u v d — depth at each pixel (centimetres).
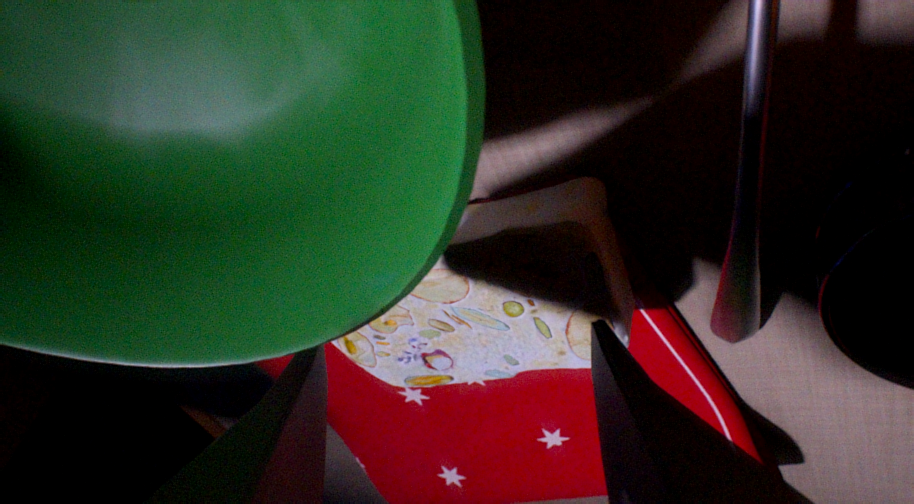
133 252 17.8
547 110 18.1
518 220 19.2
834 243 17.5
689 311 22.5
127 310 17.3
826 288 17.6
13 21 17.3
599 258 18.8
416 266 12.8
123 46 17.4
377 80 14.9
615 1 15.8
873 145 17.3
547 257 19.1
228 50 16.7
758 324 21.6
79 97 17.9
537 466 29.0
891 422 24.7
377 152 14.9
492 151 19.4
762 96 14.3
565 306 20.1
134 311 17.3
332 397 29.8
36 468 155.1
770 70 14.0
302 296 15.6
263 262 16.6
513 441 28.7
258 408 15.6
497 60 17.3
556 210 18.8
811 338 22.4
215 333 16.5
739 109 17.2
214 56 16.9
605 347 17.1
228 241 17.3
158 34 17.1
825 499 29.0
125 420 179.6
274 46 16.2
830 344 22.5
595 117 18.0
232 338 16.3
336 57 15.5
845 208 17.4
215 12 16.5
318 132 16.4
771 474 13.0
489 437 29.0
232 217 17.4
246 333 16.1
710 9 15.6
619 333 20.3
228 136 17.5
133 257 17.8
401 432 30.1
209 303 16.8
